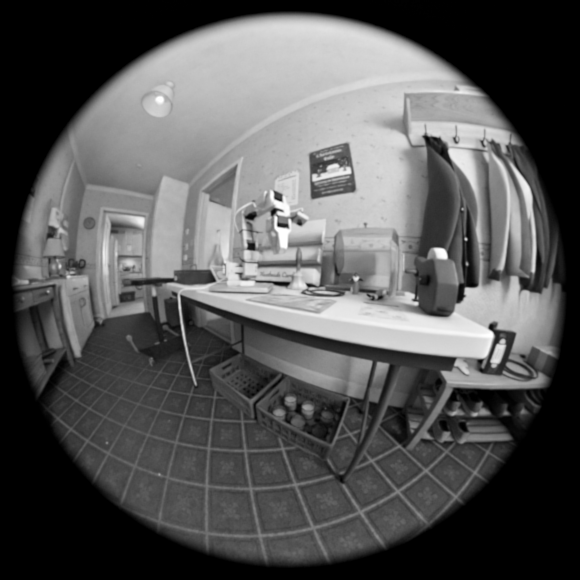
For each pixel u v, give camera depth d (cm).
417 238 53.8
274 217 30.0
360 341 18.0
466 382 23.8
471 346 9.6
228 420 57.3
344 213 72.3
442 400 28.6
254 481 28.2
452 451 20.9
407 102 26.3
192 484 20.7
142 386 60.8
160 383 69.9
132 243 309.1
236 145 117.2
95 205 101.1
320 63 32.0
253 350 121.3
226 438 46.3
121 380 56.6
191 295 45.8
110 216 196.1
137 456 20.8
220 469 30.5
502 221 21.3
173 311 161.7
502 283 28.7
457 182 27.0
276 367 108.7
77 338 52.1
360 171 63.1
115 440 20.8
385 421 53.0
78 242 90.1
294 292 44.8
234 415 61.4
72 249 77.4
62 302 41.2
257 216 43.5
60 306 39.2
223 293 38.2
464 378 25.8
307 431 53.9
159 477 17.7
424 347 13.3
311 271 57.6
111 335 105.2
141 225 311.8
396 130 45.0
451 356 11.2
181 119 67.4
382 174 57.1
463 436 20.3
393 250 34.8
